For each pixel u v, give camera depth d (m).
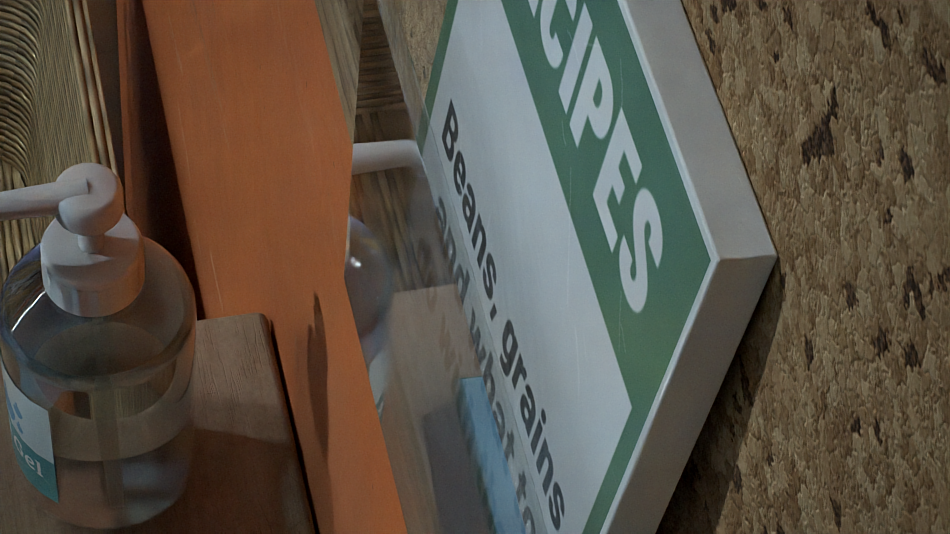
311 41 0.701
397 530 0.670
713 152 0.289
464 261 0.386
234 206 0.966
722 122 0.292
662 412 0.304
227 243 1.013
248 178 0.905
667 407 0.304
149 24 1.254
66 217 0.718
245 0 0.841
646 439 0.309
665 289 0.296
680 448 0.313
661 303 0.297
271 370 0.876
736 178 0.287
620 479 0.319
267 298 0.898
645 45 0.298
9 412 0.802
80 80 1.202
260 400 0.868
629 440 0.314
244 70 0.871
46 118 1.310
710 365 0.297
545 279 0.344
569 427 0.339
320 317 0.763
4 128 1.388
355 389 0.711
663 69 0.296
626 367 0.313
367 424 0.697
